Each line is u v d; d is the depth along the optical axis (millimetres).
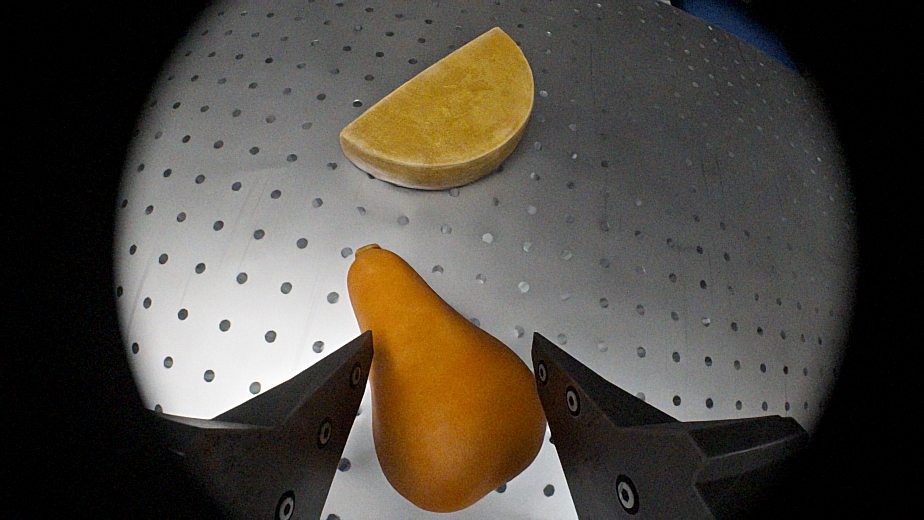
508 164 213
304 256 170
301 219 176
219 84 196
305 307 161
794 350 207
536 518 146
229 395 140
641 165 235
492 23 261
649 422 70
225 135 184
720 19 579
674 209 227
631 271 203
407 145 173
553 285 190
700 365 190
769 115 300
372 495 138
